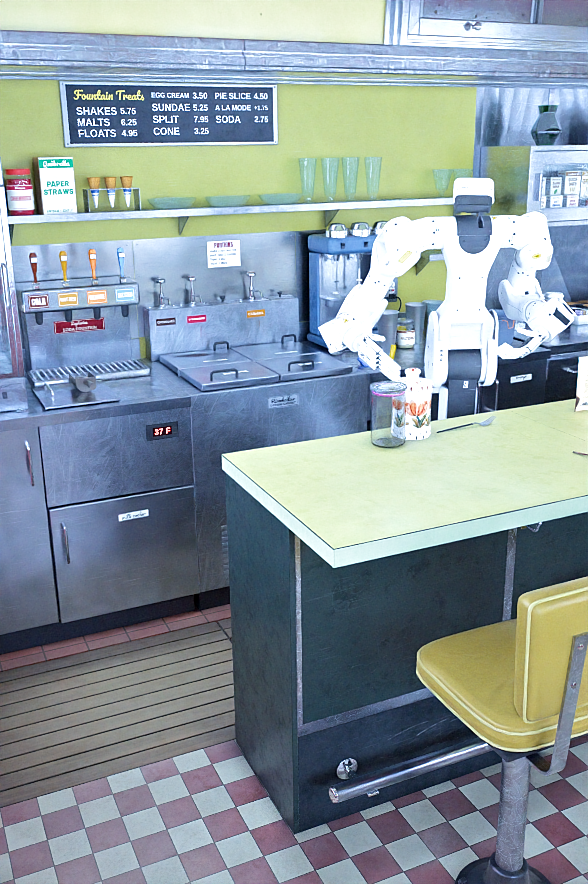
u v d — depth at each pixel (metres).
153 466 3.225
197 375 3.365
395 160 4.035
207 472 3.321
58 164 3.317
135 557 3.280
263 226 3.859
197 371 3.426
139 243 3.653
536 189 3.963
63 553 3.157
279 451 2.468
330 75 3.487
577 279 4.668
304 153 3.844
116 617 3.387
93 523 3.173
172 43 3.047
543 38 3.612
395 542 1.923
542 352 3.816
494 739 1.761
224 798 2.496
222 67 3.146
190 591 3.418
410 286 4.253
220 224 3.776
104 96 3.426
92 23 2.937
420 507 2.068
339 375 3.456
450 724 2.491
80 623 3.331
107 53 2.969
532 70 3.669
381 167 4.016
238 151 3.720
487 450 2.450
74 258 3.561
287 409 3.388
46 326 3.458
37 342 3.461
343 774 2.362
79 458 3.100
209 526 3.388
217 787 2.540
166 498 3.266
